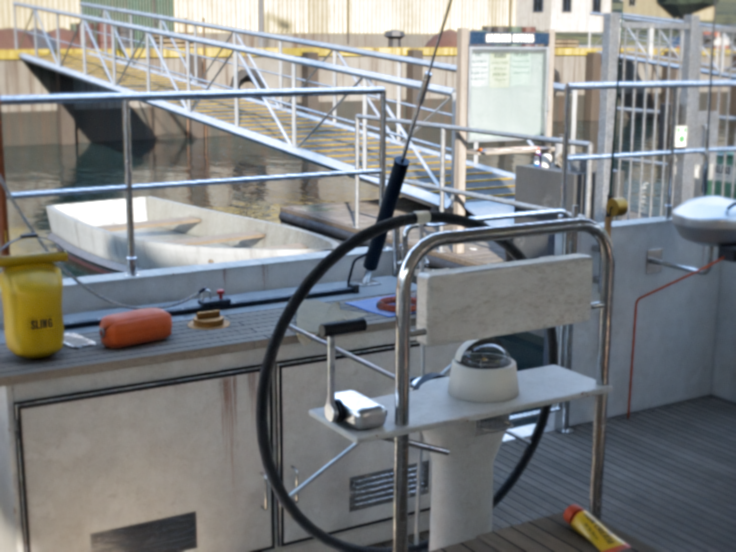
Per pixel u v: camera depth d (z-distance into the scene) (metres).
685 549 4.099
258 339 3.669
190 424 3.594
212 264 4.383
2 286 3.348
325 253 4.614
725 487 4.669
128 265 4.166
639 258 5.450
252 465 3.739
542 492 4.621
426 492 4.138
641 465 4.914
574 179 8.301
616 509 4.453
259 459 3.748
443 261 9.658
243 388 3.668
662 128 8.228
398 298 2.387
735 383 5.751
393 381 3.971
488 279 2.488
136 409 3.488
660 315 5.597
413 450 4.073
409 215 2.807
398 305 2.391
